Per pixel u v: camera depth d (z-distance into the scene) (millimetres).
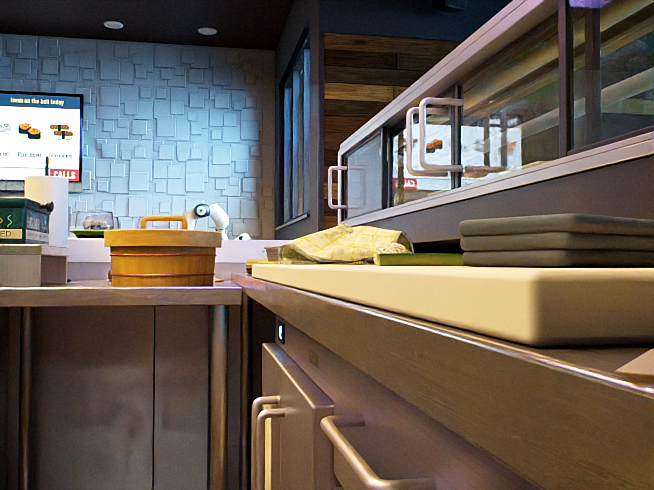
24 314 1866
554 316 209
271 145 6251
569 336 210
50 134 5776
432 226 1049
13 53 5840
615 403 158
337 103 3976
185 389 2020
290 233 5147
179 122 6091
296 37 4911
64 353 1959
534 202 730
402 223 1204
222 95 6160
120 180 5980
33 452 1935
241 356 1982
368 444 642
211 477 1465
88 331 1973
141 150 6012
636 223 321
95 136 5960
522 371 204
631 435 152
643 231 326
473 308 251
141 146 6030
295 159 5400
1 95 5711
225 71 6171
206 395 2031
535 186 728
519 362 206
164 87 6084
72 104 5818
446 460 441
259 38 5952
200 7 5233
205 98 6143
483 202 861
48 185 1770
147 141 6041
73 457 1955
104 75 5968
